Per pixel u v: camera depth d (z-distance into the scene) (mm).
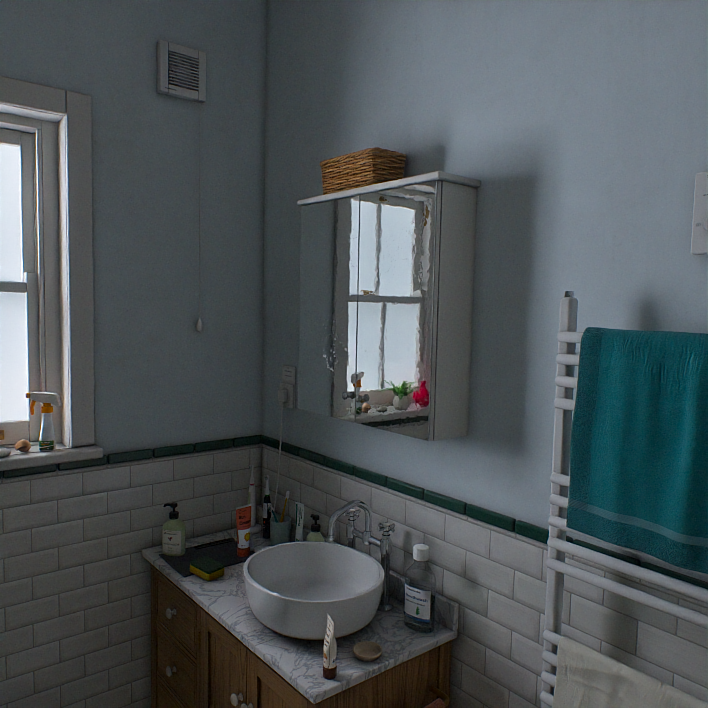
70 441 1946
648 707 1132
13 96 1775
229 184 2235
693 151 1160
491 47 1507
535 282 1433
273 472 2328
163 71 2027
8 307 1935
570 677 1258
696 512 1052
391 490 1824
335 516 1697
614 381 1162
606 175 1293
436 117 1652
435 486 1698
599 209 1307
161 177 2079
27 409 1990
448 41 1612
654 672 1239
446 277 1506
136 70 2002
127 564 2094
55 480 1931
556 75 1375
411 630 1624
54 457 1877
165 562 2014
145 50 2015
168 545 2049
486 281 1542
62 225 1937
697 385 1045
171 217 2110
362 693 1463
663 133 1201
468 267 1554
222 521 2308
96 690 2061
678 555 1075
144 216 2053
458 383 1562
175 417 2172
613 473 1163
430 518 1703
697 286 1163
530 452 1458
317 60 2048
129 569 2102
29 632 1917
